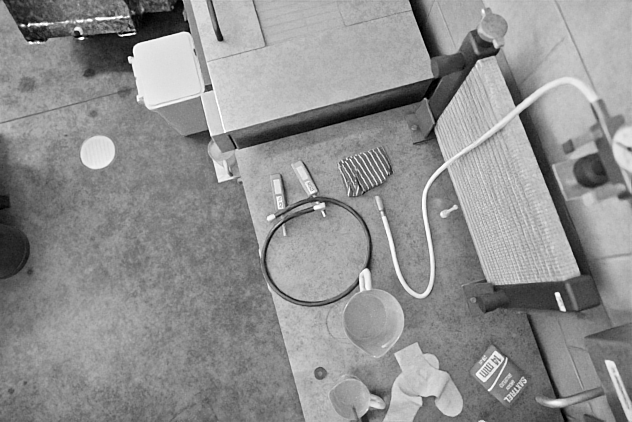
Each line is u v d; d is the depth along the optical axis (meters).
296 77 1.217
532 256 0.867
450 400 1.138
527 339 1.170
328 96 1.207
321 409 1.136
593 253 0.862
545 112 0.889
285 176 1.252
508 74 0.982
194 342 2.033
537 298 0.876
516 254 0.935
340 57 1.229
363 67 1.223
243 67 1.222
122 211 2.147
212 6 1.200
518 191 0.851
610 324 0.871
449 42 1.227
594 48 0.715
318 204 1.208
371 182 1.228
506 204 0.918
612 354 0.683
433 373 1.148
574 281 0.765
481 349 1.165
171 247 2.115
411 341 1.168
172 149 2.207
